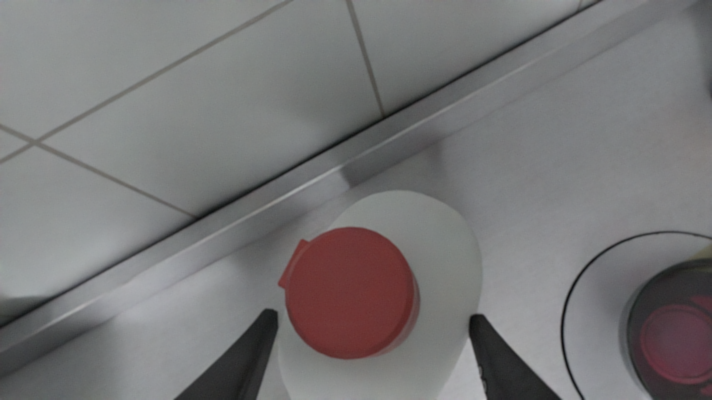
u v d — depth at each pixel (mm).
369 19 247
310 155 349
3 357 363
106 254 339
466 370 339
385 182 383
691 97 358
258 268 384
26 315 354
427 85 337
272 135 302
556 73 370
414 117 338
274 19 217
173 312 387
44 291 346
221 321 379
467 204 367
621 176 353
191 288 390
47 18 168
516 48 338
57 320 349
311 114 301
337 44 252
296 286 122
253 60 234
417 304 131
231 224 343
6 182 230
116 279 348
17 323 353
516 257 352
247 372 134
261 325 157
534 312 341
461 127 378
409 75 314
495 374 135
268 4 208
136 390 377
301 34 233
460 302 152
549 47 333
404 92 331
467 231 167
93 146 236
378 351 115
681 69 364
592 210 350
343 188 377
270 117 283
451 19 280
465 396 335
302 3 216
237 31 213
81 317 364
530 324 339
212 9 196
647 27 373
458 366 341
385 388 141
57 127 214
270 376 362
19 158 220
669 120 356
